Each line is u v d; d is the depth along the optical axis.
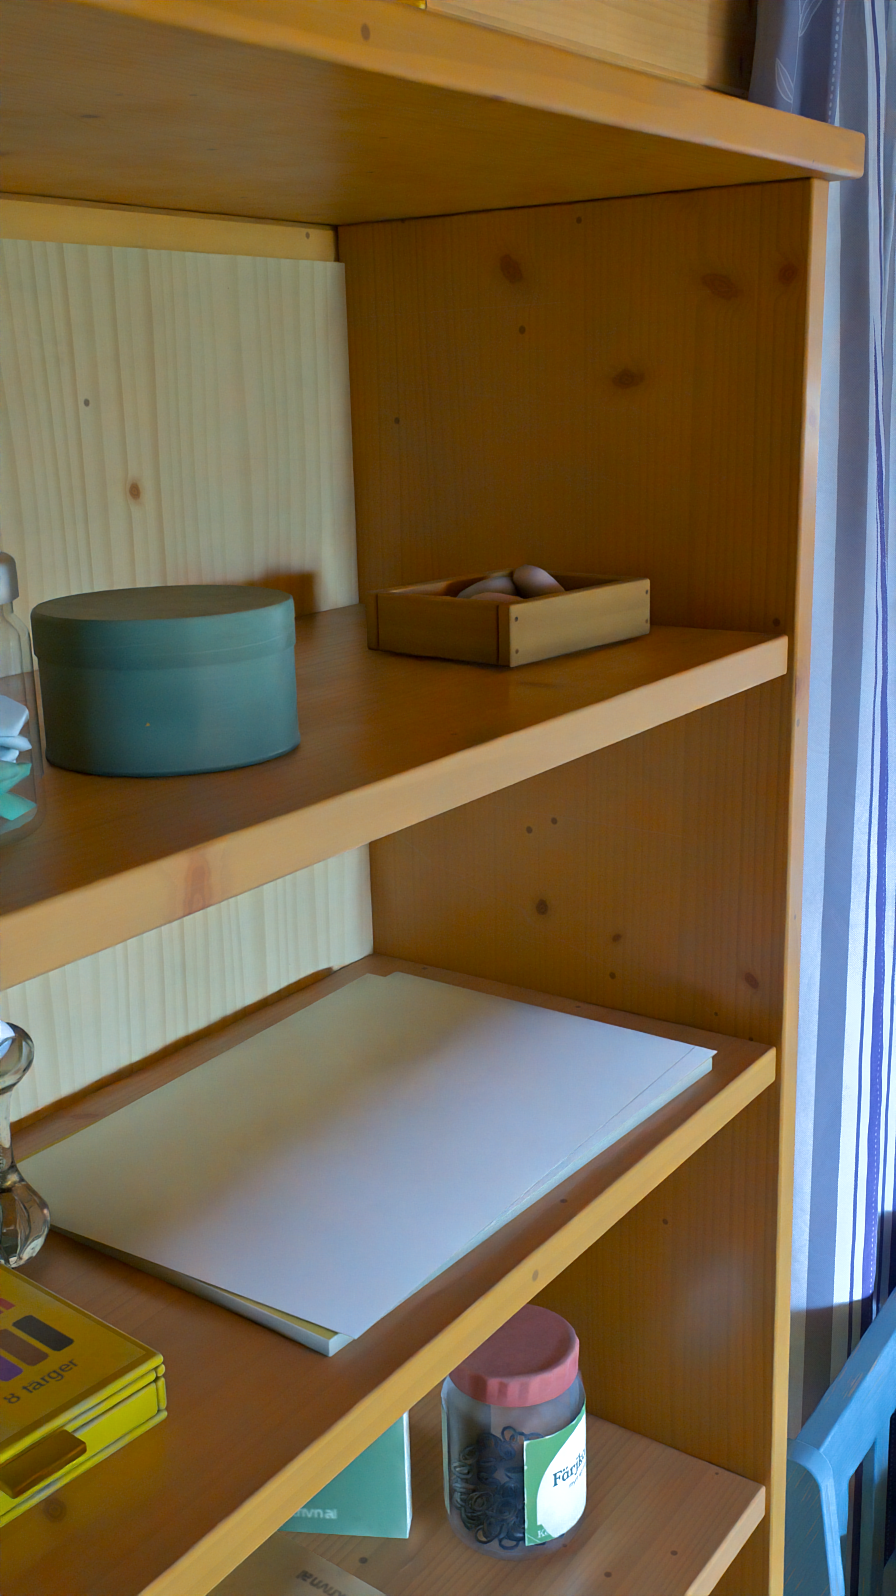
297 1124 0.740
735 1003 0.840
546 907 0.898
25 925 0.398
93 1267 0.640
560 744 0.605
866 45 1.190
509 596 0.721
